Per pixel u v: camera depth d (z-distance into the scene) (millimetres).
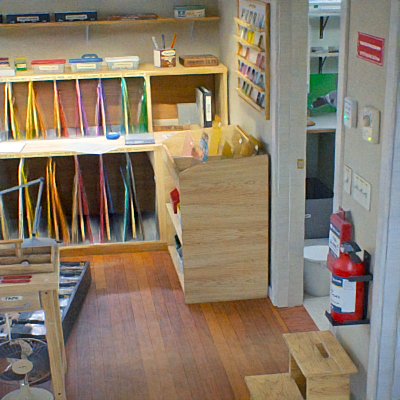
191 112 5450
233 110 5049
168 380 3659
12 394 3536
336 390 3027
